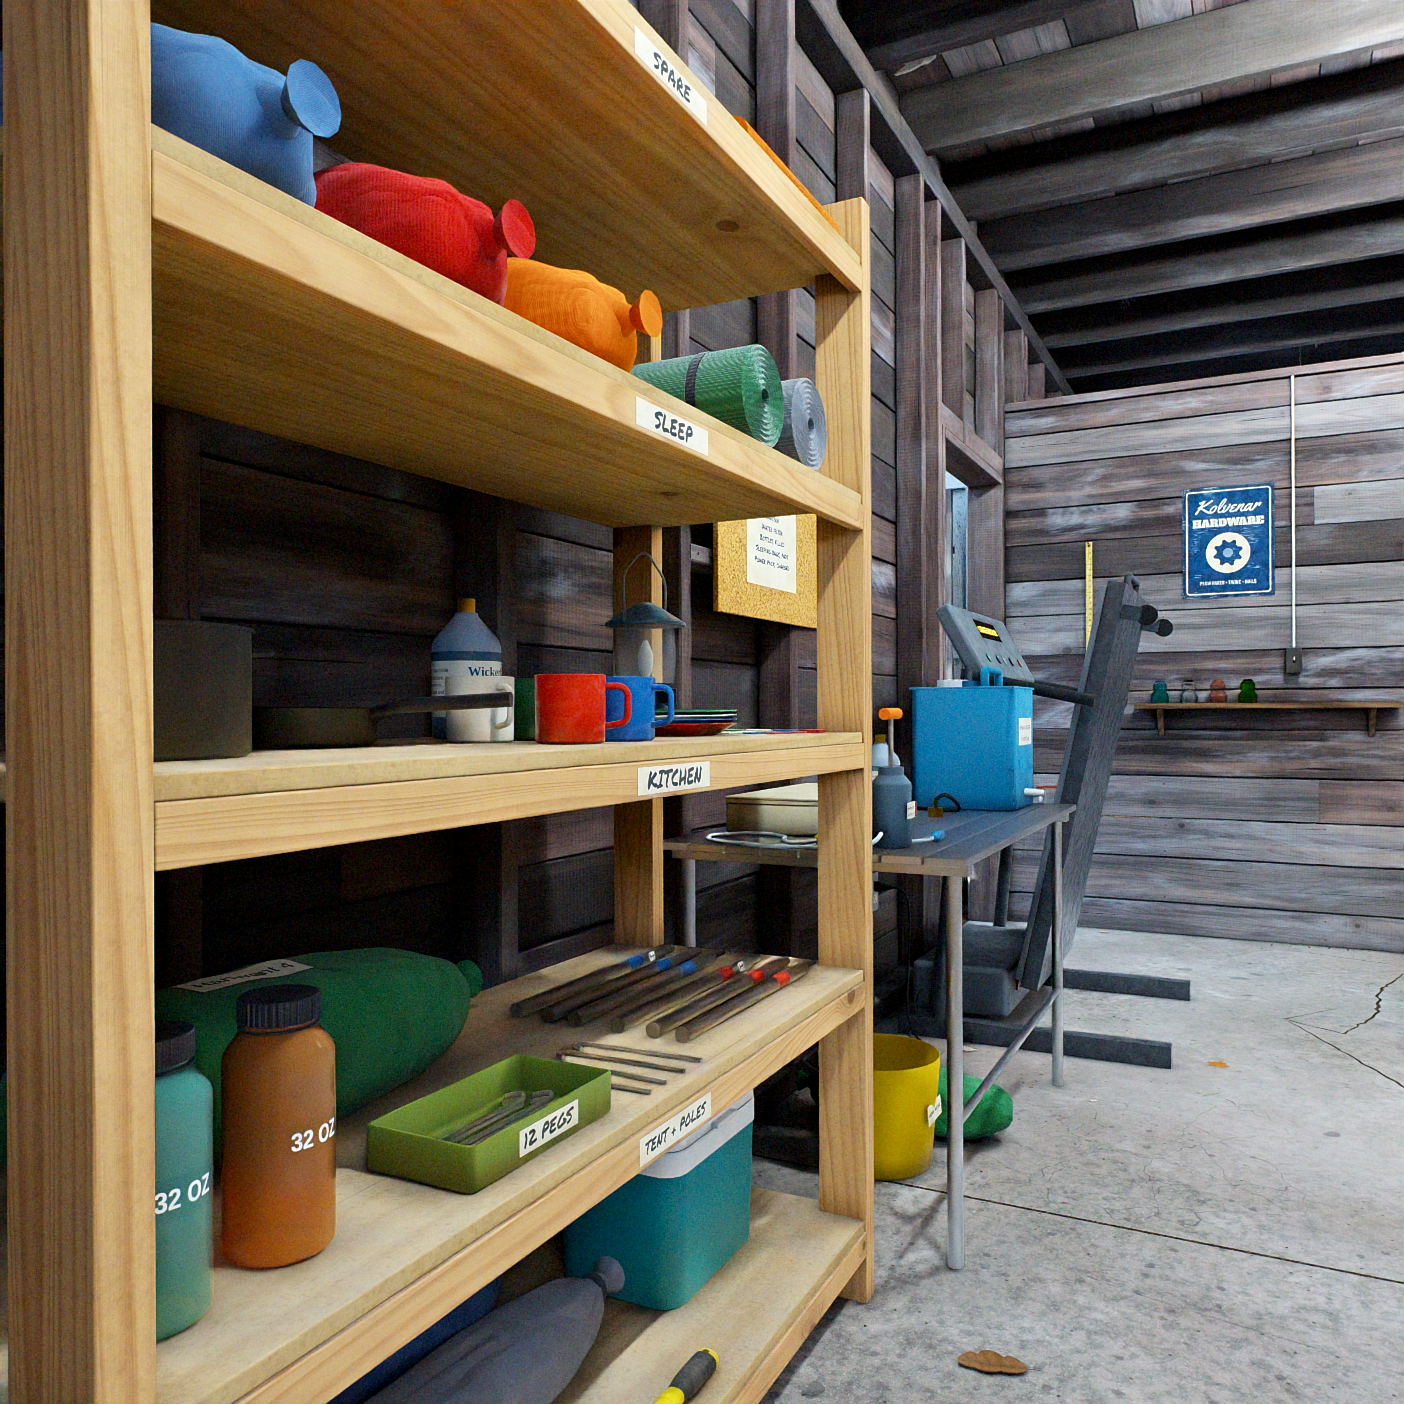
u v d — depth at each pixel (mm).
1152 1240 2062
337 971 1203
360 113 1367
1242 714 4732
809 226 1634
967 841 2145
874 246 3797
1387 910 4490
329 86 814
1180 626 4843
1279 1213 2170
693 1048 1423
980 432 5073
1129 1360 1682
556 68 1274
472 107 1355
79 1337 641
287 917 1519
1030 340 5773
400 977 1260
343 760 846
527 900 2006
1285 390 4658
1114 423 4968
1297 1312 1814
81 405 639
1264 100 4045
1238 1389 1609
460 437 1382
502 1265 971
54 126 650
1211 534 4785
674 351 2330
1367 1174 2349
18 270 666
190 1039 797
